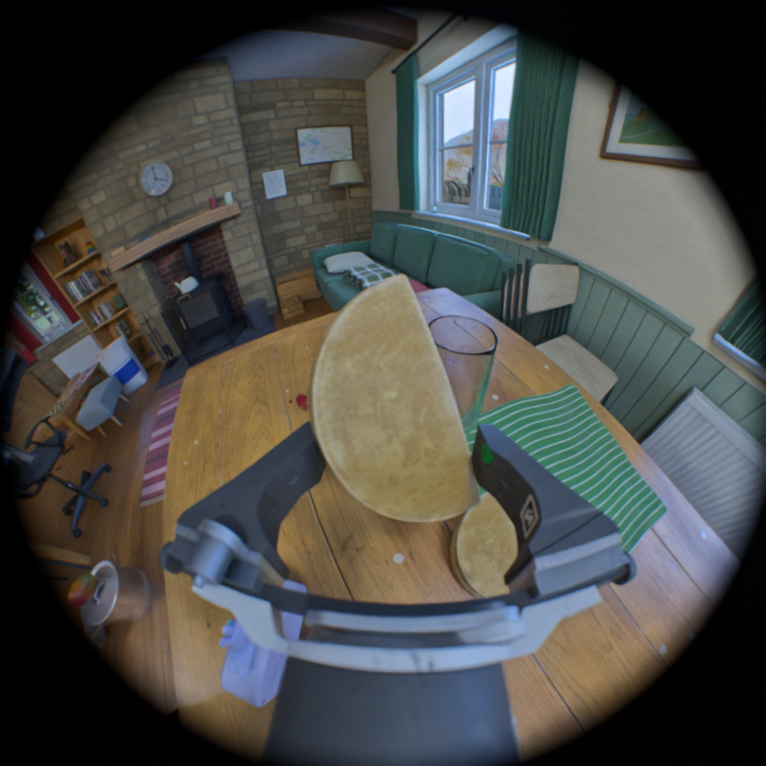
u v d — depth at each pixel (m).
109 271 1.131
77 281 0.967
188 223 1.208
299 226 2.144
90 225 0.743
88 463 1.015
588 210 0.605
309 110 1.209
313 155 1.599
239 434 0.368
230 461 0.331
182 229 1.209
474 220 1.309
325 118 1.330
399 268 1.815
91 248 0.900
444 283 1.367
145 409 1.458
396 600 0.204
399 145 1.269
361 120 1.460
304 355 0.511
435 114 1.017
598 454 0.304
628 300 0.635
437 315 0.611
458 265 1.216
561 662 0.119
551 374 0.445
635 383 0.717
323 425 0.101
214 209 1.257
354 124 1.477
